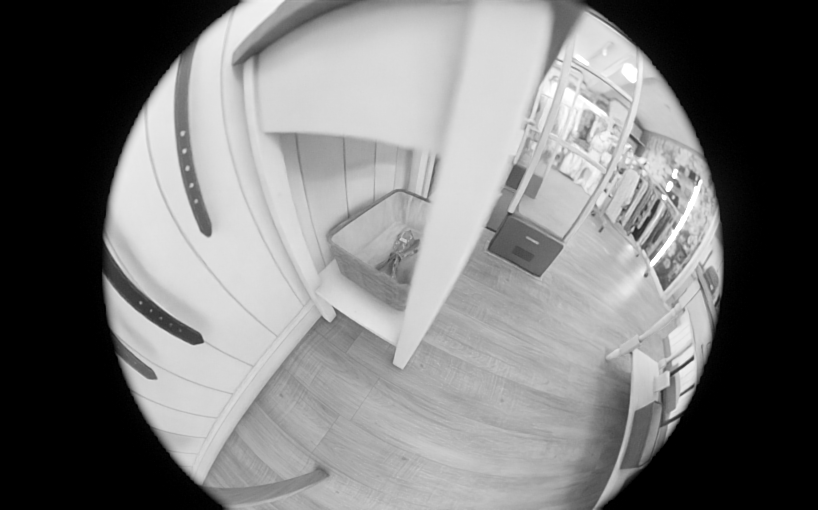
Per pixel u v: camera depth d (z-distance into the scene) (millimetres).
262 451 257
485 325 726
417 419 469
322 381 503
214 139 133
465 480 310
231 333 296
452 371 591
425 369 588
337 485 258
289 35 60
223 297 261
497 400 521
